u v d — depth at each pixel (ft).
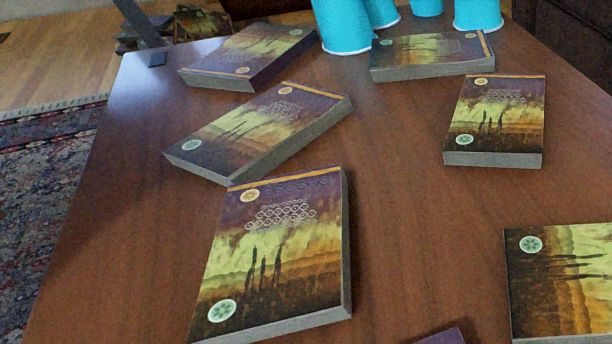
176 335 0.856
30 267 2.825
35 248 2.942
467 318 0.878
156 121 1.413
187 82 1.567
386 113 1.438
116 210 1.113
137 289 0.936
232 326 0.801
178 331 0.862
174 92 1.549
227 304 0.836
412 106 1.469
